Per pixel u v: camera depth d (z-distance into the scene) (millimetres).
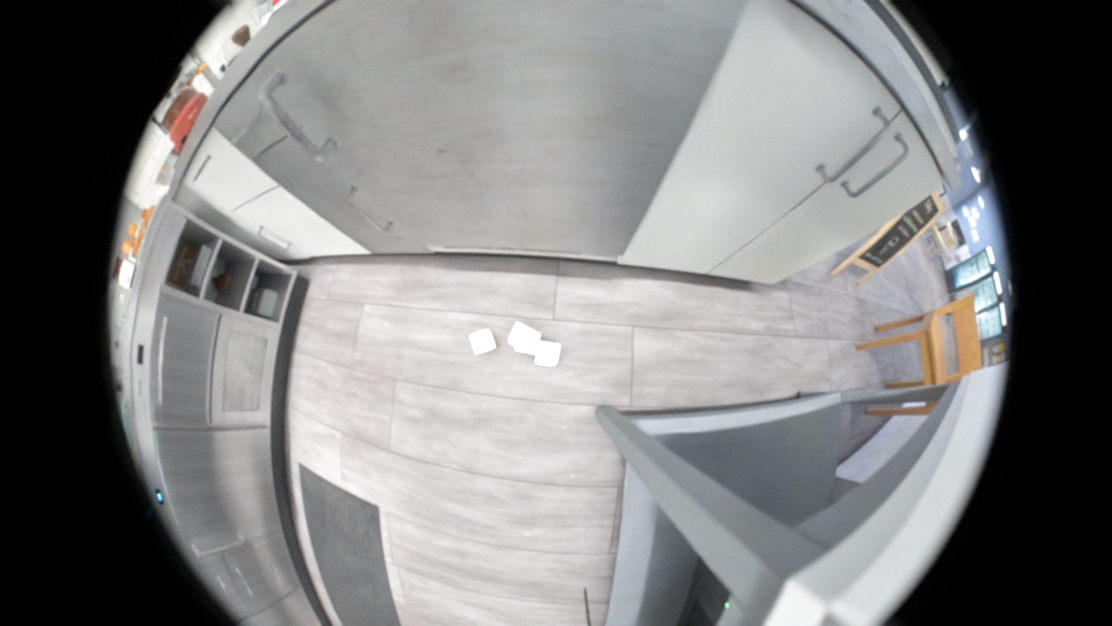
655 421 516
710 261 650
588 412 742
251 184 284
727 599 230
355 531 564
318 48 97
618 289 859
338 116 212
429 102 232
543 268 882
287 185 342
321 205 450
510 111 258
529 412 742
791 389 740
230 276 525
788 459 464
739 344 799
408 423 722
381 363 779
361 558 521
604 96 229
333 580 433
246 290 505
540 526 630
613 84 211
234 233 470
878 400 340
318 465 641
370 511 605
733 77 173
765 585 53
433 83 205
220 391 334
